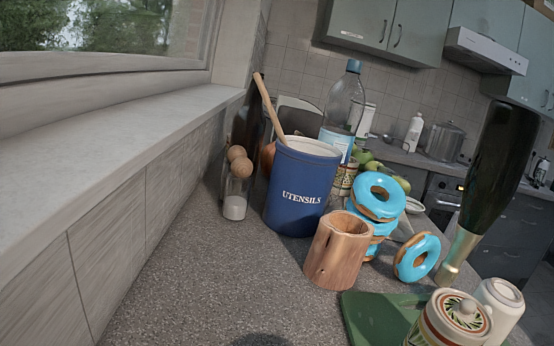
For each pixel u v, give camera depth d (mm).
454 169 1441
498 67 1459
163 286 336
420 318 250
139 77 562
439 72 1829
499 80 1629
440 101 1902
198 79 1033
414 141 1596
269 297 360
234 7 1127
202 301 329
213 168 752
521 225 1613
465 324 215
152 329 271
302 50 1820
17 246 122
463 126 1958
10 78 243
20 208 147
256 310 334
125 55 510
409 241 408
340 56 1826
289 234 509
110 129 339
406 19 1436
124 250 290
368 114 1381
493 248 1677
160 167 371
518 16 1358
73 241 188
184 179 513
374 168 890
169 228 459
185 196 544
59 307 170
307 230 511
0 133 233
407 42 1483
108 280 255
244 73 1227
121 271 287
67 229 174
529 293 1827
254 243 473
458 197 1496
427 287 428
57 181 191
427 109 1927
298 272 421
